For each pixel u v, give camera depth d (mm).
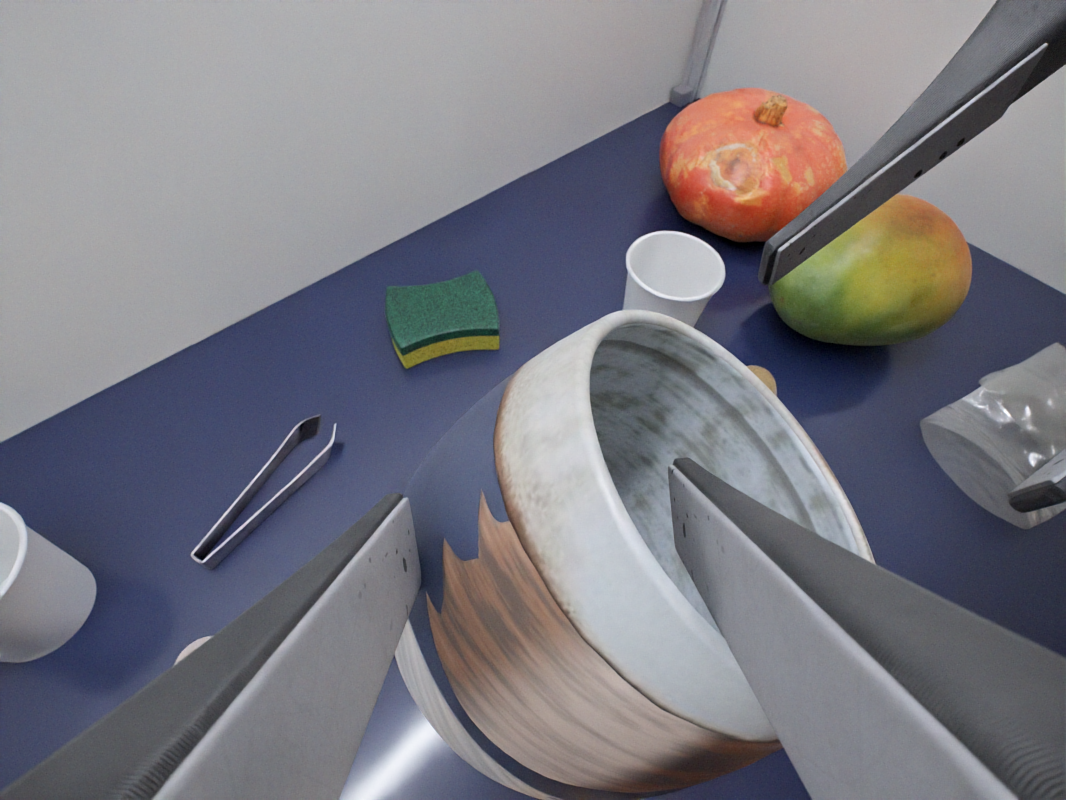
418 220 541
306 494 387
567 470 86
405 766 303
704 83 707
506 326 484
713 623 152
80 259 356
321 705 59
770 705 62
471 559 95
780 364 478
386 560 86
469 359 462
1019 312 532
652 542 175
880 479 420
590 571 81
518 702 92
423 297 461
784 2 590
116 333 403
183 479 388
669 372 147
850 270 411
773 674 60
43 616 302
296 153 412
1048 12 145
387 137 458
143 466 391
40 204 324
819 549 58
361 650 72
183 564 356
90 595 336
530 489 89
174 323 430
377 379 445
